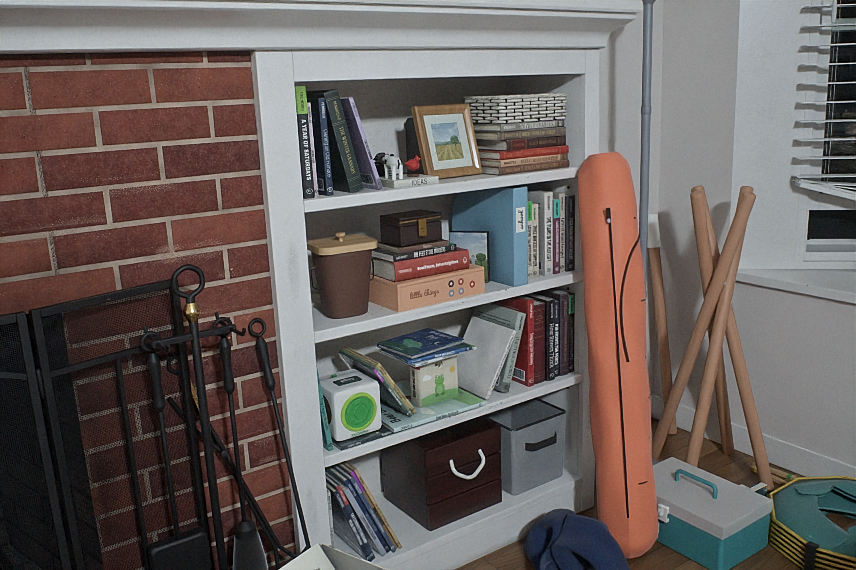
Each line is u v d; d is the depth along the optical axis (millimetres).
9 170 1257
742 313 2445
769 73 2301
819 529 1903
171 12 1259
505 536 2058
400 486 2033
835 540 1850
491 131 1855
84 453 1330
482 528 2003
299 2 1363
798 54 2274
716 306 2275
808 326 2267
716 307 2240
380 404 1910
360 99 1906
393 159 1704
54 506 1298
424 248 1788
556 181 2074
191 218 1446
